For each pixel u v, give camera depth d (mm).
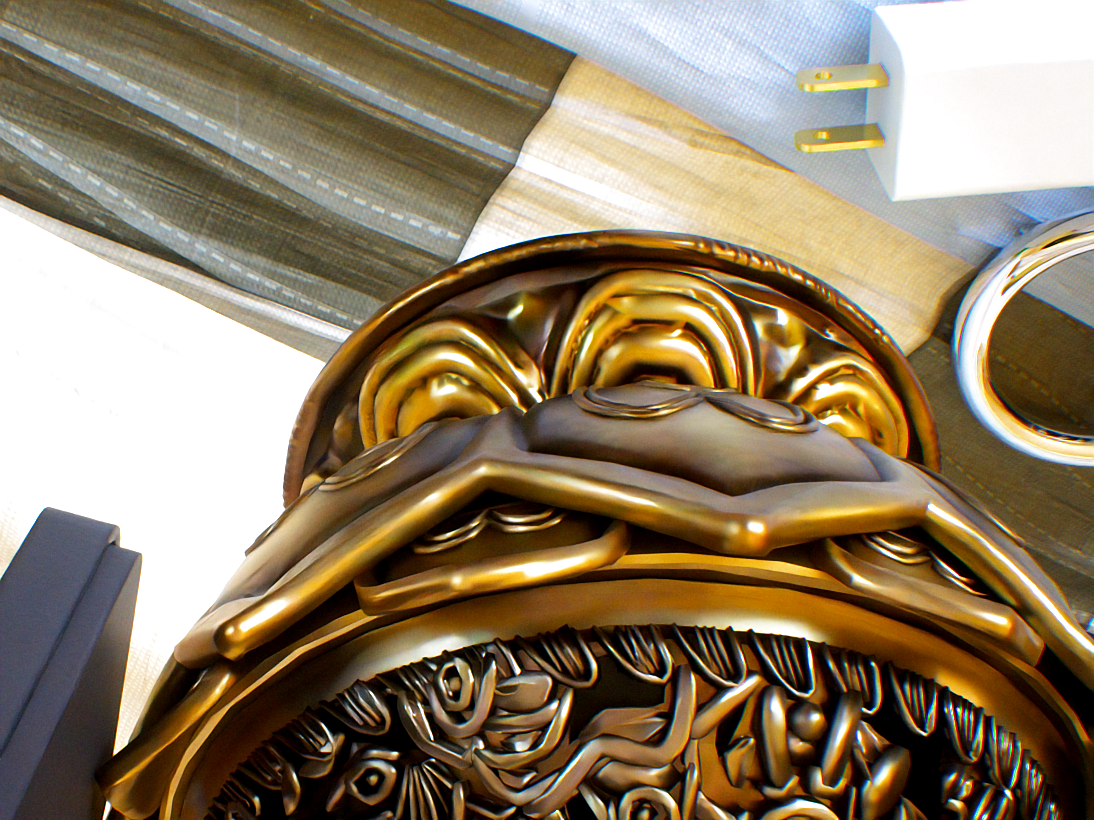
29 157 289
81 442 217
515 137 292
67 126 288
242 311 315
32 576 94
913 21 255
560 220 303
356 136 291
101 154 292
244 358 236
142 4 271
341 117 288
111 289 227
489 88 282
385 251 305
